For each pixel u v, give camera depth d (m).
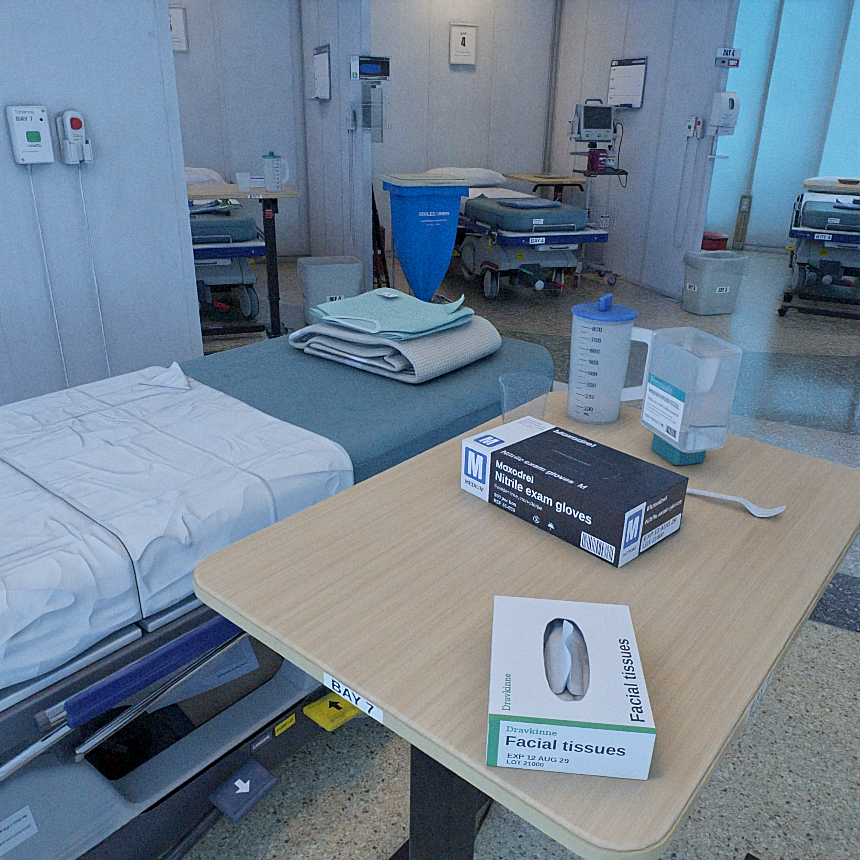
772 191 7.479
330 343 1.713
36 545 0.988
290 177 6.331
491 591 0.755
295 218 6.473
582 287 5.930
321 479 1.248
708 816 1.495
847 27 6.757
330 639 0.682
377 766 1.590
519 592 0.755
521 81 6.701
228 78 5.885
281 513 1.194
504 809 1.500
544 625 0.636
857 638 2.017
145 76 2.004
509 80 6.660
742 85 7.263
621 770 0.544
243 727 1.325
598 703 0.553
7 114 1.768
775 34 7.002
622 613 0.654
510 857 1.403
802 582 0.782
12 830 1.024
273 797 1.512
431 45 6.315
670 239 5.617
